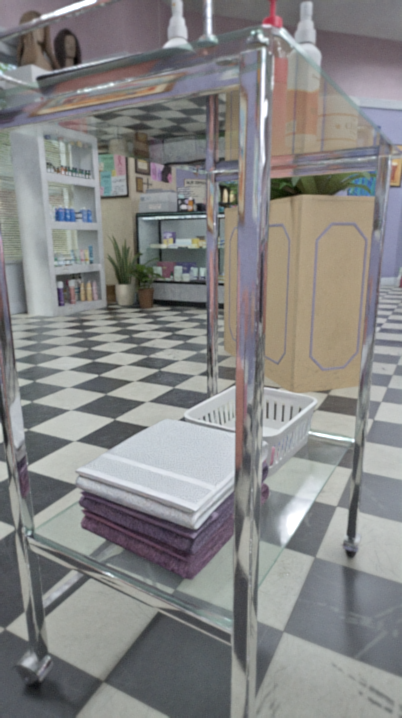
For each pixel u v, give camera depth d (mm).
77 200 4955
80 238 5054
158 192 4923
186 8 5375
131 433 1758
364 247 2113
